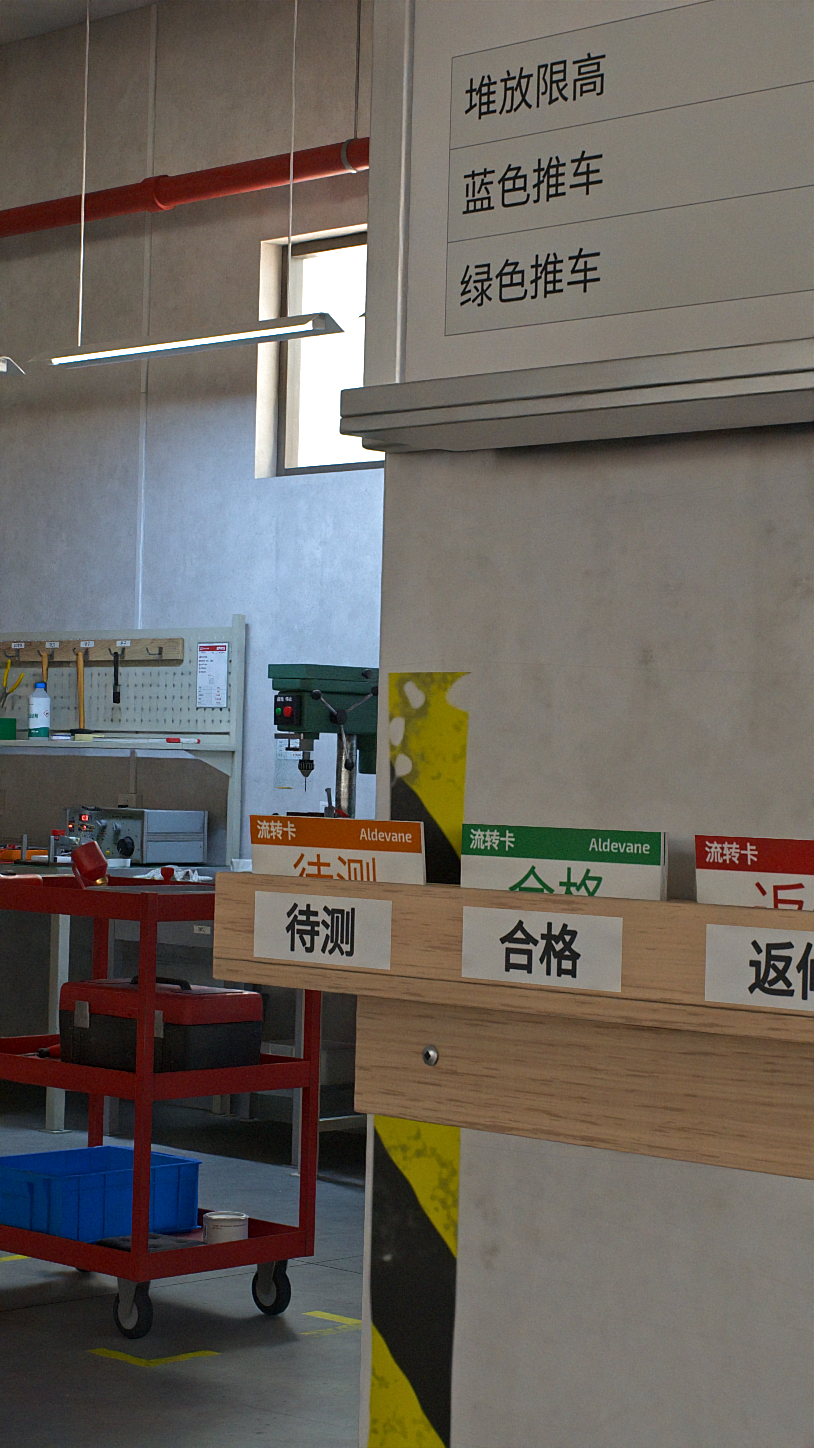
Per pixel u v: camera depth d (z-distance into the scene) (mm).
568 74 974
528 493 1003
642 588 964
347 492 8357
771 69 911
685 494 952
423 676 1037
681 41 938
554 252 976
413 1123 1033
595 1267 970
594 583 980
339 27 8443
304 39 8550
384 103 1033
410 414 934
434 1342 1022
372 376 1033
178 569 8890
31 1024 9349
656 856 884
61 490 9322
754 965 846
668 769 954
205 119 8864
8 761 9481
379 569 8252
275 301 8709
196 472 8843
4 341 9567
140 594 9005
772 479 926
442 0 1018
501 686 1009
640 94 950
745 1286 924
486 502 1017
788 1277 912
